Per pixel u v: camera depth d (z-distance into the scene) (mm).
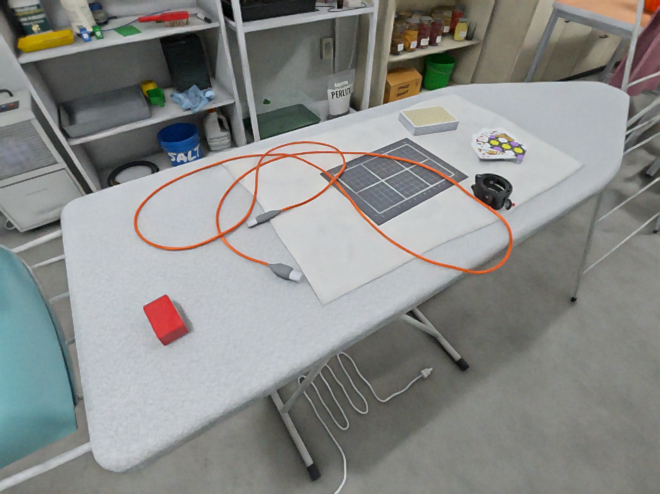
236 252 391
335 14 1585
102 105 1584
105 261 382
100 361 305
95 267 376
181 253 392
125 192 464
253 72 1941
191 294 355
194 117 1921
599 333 1296
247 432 1050
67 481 945
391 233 418
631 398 1129
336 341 325
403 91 2314
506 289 1430
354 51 2204
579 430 1062
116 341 318
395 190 470
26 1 1183
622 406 1112
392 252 397
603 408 1108
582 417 1089
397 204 451
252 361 308
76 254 388
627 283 1460
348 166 506
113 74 1572
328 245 403
